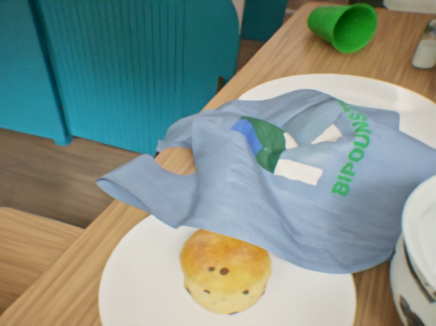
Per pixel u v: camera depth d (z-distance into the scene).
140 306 0.329
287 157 0.390
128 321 0.315
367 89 0.582
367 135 0.392
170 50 1.218
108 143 1.615
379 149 0.398
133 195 0.432
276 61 0.684
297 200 0.388
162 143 0.503
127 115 1.470
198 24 1.130
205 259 0.309
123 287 0.338
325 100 0.455
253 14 2.343
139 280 0.347
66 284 0.355
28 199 1.448
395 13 0.839
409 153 0.407
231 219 0.326
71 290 0.350
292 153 0.391
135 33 1.217
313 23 0.730
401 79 0.628
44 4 1.252
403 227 0.252
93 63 1.354
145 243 0.373
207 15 1.103
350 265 0.329
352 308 0.316
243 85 0.623
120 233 0.398
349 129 0.403
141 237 0.376
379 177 0.407
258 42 2.470
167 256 0.367
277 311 0.325
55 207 1.415
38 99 1.506
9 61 1.409
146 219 0.389
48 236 0.758
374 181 0.406
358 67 0.662
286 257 0.318
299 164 0.386
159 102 1.376
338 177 0.392
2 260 0.719
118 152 1.650
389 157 0.402
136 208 0.423
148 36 1.209
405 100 0.555
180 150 0.499
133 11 1.168
